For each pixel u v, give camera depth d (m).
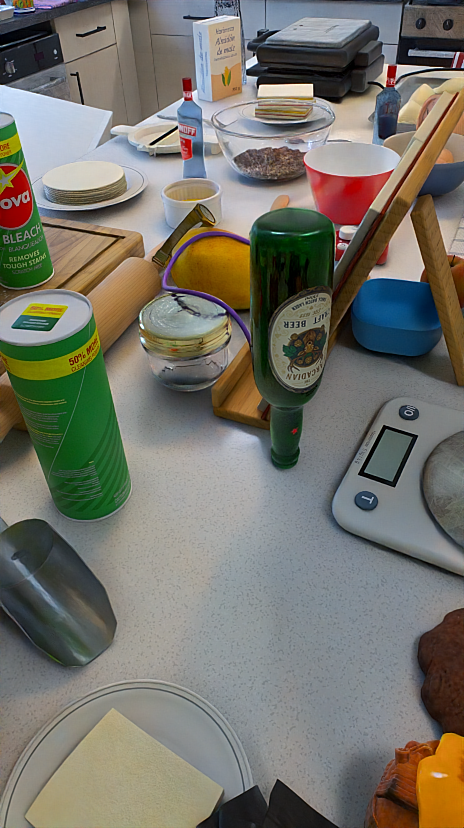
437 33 2.453
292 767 0.358
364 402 0.598
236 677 0.399
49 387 0.403
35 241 0.699
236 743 0.352
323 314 0.417
